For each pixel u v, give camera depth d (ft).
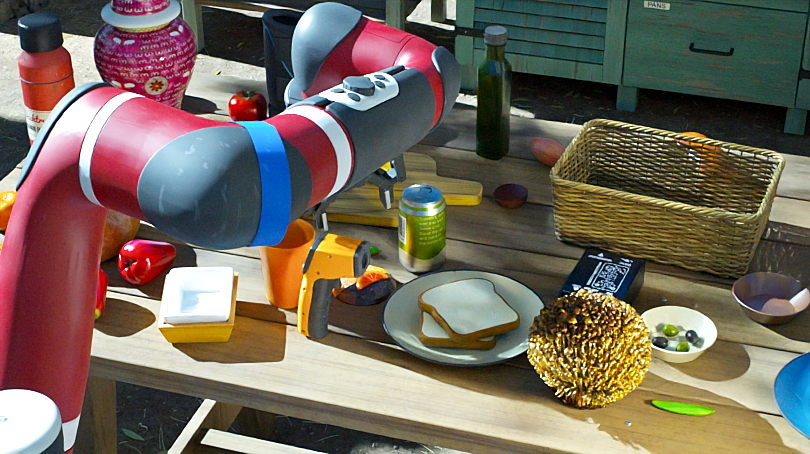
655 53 12.863
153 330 6.058
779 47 12.469
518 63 13.345
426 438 5.566
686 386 5.709
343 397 5.657
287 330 6.055
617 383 5.364
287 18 7.363
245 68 14.231
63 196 4.014
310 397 5.659
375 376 5.775
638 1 12.664
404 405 5.612
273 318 6.133
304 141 4.040
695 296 6.264
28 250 4.050
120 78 7.147
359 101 4.349
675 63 12.851
